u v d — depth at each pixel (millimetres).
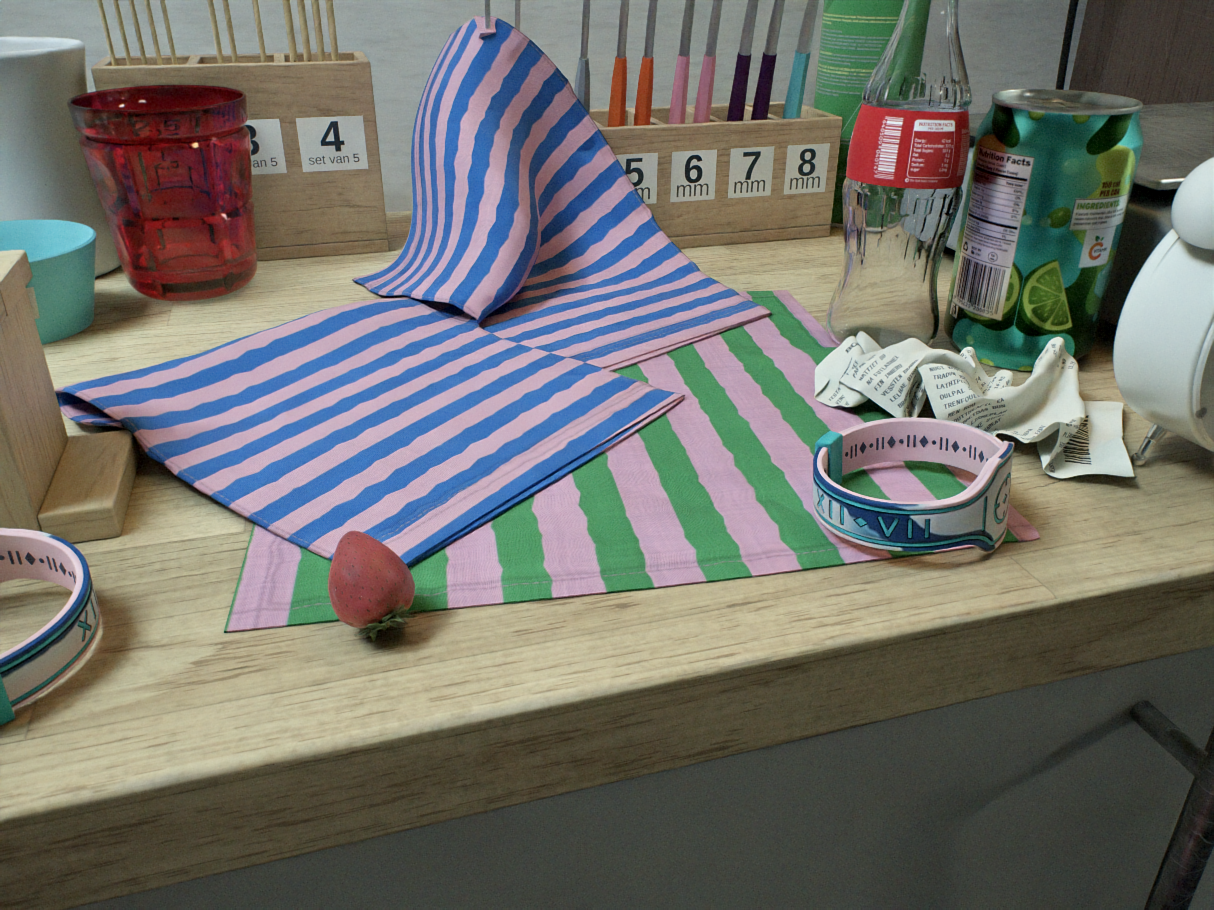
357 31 641
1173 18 705
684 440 383
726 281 562
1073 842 416
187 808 235
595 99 705
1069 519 335
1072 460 371
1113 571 308
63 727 245
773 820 350
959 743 362
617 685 260
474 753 255
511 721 253
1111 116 397
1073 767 391
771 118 609
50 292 459
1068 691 368
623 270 564
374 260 592
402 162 686
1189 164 472
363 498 338
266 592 294
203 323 495
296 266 580
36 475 316
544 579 300
